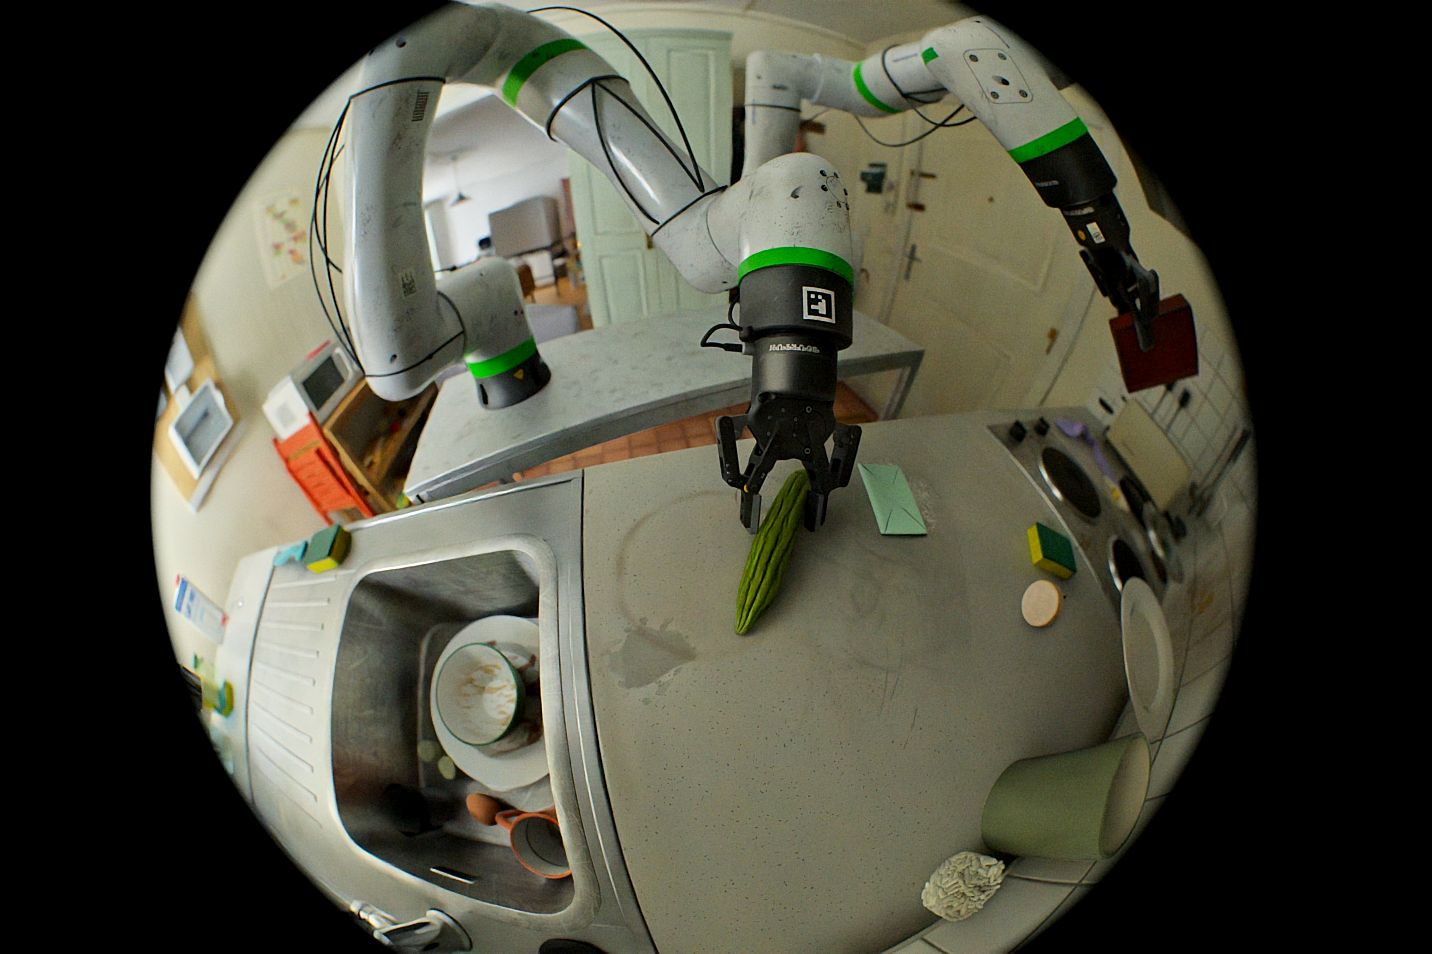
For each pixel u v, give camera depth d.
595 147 0.201
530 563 0.326
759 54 0.182
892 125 0.796
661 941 0.072
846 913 0.081
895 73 0.121
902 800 0.145
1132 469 0.369
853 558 0.293
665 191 0.238
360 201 0.090
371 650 0.254
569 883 0.135
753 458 0.279
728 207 0.221
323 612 0.219
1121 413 0.386
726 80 0.564
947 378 1.306
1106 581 0.221
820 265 0.191
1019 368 0.877
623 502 0.342
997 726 0.164
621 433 0.499
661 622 0.258
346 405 0.754
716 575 0.286
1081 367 0.579
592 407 0.472
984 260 0.831
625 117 0.176
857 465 0.377
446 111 0.448
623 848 0.134
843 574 0.283
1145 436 0.305
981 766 0.144
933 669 0.214
